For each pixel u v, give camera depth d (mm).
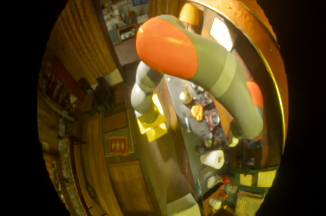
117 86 1936
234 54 358
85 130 1426
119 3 1464
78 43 482
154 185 1169
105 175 1109
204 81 159
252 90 109
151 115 749
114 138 1456
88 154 1203
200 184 505
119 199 928
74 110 1220
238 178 346
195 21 542
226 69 116
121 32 2773
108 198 861
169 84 872
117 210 760
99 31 663
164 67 159
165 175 1255
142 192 1086
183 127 710
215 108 783
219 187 561
